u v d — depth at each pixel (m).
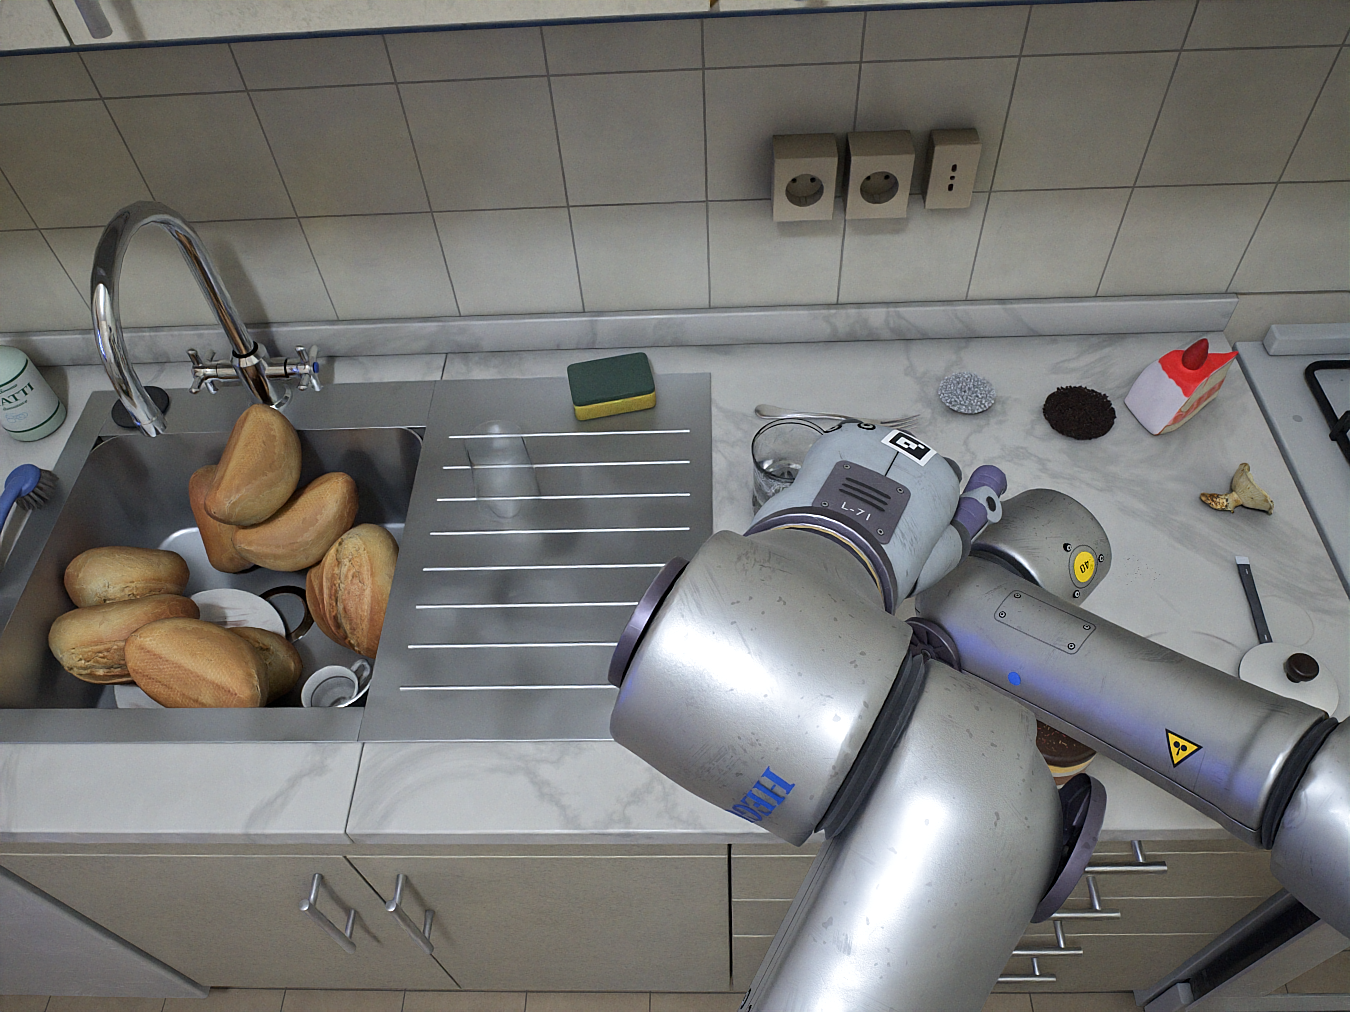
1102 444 1.109
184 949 1.358
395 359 1.257
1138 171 1.051
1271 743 0.450
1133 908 1.147
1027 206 1.087
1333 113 0.994
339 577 1.086
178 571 1.185
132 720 0.963
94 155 1.056
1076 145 1.029
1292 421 1.130
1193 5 0.914
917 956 0.252
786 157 0.999
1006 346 1.211
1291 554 1.008
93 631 1.059
